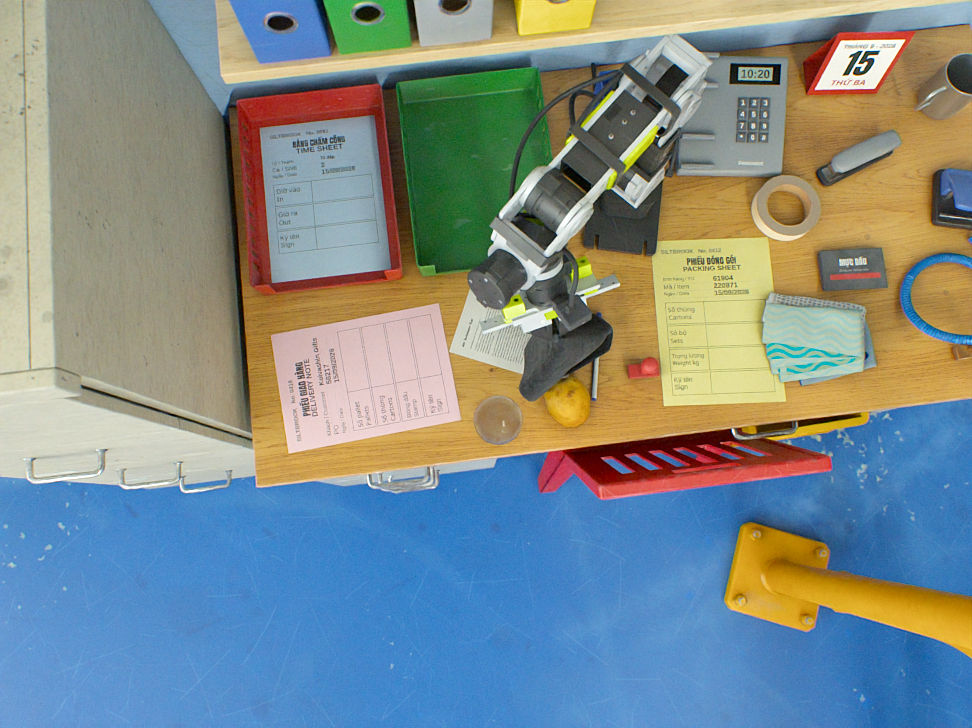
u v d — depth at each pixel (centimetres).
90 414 86.9
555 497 200.2
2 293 73.2
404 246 133.9
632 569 196.9
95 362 80.0
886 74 135.2
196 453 136.5
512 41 80.4
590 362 130.3
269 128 137.4
